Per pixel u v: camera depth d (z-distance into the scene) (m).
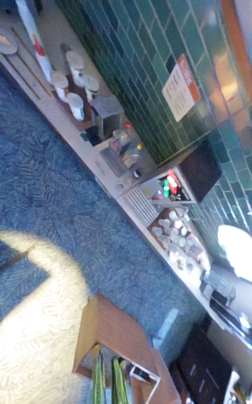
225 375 1.737
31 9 0.580
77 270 1.437
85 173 1.513
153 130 0.749
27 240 1.224
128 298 1.750
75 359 0.875
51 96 0.637
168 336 2.098
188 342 2.286
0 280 1.122
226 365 1.799
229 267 1.226
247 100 0.369
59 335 1.332
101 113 0.540
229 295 0.951
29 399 1.196
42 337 1.260
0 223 1.133
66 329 1.366
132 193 0.821
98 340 0.905
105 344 0.931
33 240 1.247
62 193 1.385
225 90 0.390
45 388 1.259
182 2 0.338
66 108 0.620
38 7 0.589
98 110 0.534
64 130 0.662
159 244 0.947
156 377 1.152
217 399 1.629
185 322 2.316
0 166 1.145
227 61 0.348
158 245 0.959
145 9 0.405
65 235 1.388
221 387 1.682
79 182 1.476
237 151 0.481
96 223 1.561
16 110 1.212
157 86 0.547
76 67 0.504
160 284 2.045
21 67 0.581
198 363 1.980
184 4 0.337
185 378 1.987
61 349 1.337
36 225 1.263
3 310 1.126
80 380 1.419
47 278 1.295
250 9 0.276
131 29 0.475
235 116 0.415
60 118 0.654
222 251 1.114
